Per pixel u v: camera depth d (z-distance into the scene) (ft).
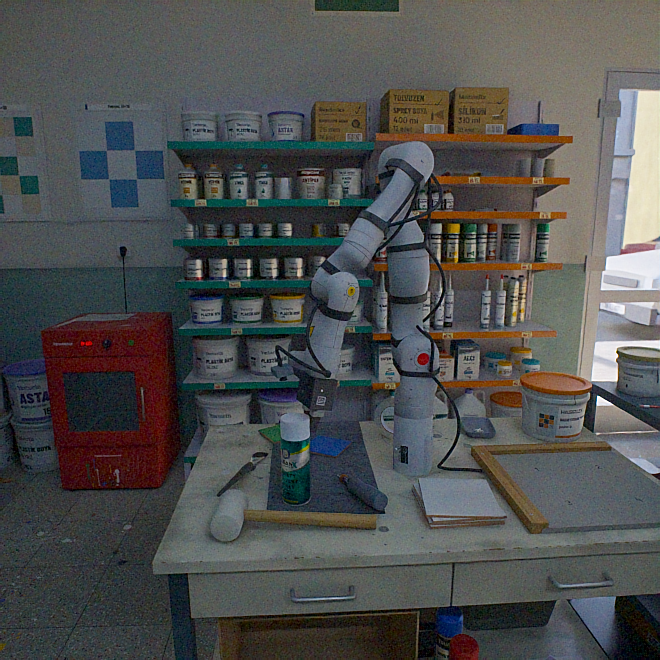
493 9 9.112
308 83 9.192
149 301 9.823
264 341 8.969
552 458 4.224
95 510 8.109
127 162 9.228
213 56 9.007
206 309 8.820
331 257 3.509
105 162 9.205
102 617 5.871
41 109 8.999
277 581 3.141
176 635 3.180
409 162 3.483
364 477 3.977
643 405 4.431
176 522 3.405
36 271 9.582
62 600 6.130
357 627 4.682
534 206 9.721
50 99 8.989
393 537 3.237
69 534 7.466
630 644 5.025
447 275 9.946
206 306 8.809
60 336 8.020
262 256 9.255
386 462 4.264
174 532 3.293
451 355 9.655
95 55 8.887
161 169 9.288
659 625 4.176
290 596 3.092
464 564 3.194
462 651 3.753
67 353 8.081
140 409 8.339
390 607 3.227
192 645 3.207
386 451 4.471
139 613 5.940
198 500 3.680
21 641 5.499
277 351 3.401
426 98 8.363
